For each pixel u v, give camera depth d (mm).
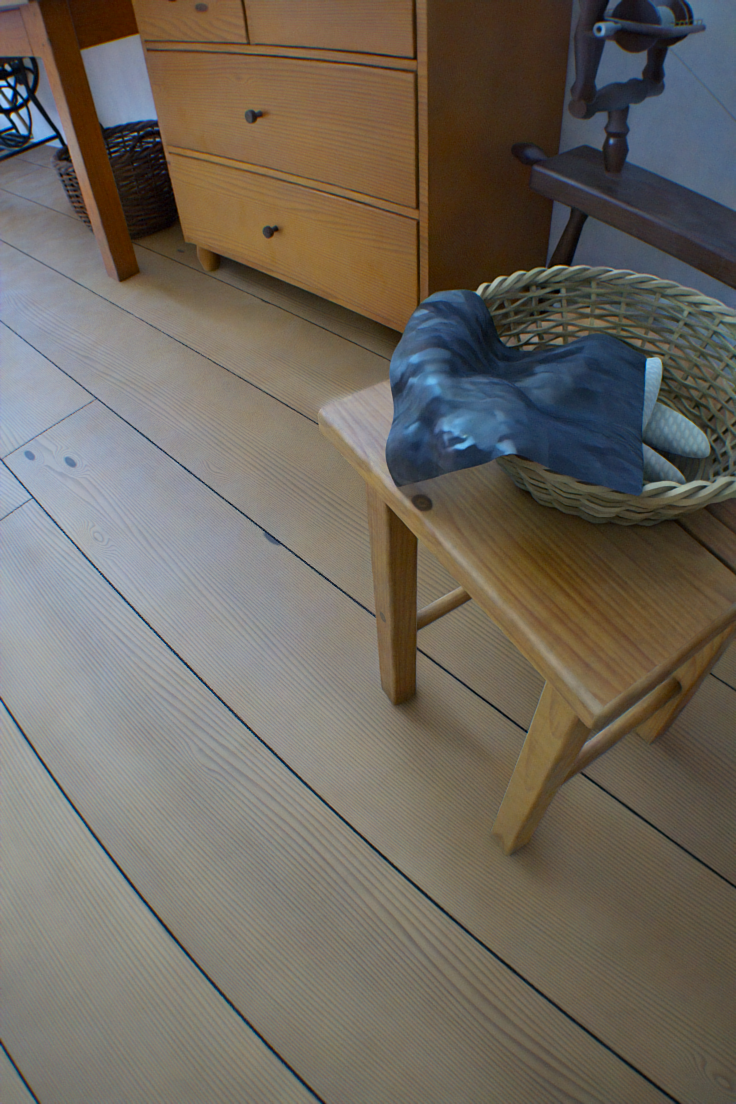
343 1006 616
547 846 714
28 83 2261
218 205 1376
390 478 458
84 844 734
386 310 1215
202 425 1218
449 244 1085
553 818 734
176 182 1432
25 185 2319
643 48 701
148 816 757
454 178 998
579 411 404
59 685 877
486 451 361
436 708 835
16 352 1452
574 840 716
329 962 646
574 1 954
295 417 1216
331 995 624
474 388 386
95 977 635
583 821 729
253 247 1385
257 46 999
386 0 782
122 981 633
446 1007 610
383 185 1021
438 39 803
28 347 1461
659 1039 568
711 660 616
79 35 1192
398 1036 594
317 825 745
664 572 396
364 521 1043
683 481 410
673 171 1044
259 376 1307
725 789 736
